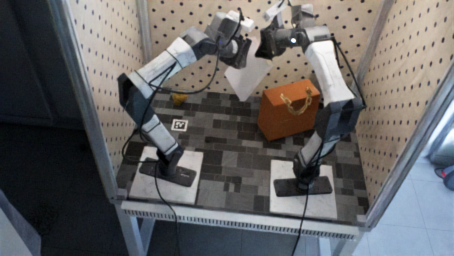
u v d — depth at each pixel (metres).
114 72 1.278
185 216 1.319
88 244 2.006
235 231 2.088
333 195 1.371
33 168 2.322
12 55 2.169
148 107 1.071
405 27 1.207
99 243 2.012
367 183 1.409
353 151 1.536
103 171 1.237
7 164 2.335
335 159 1.504
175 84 1.739
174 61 1.068
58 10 0.844
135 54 1.494
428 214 2.206
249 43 1.219
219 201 1.355
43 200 2.174
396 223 2.159
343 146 1.552
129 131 1.519
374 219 1.273
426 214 2.206
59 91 2.387
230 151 1.512
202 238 2.053
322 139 1.093
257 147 1.531
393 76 1.264
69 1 0.916
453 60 0.848
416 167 2.438
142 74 1.055
